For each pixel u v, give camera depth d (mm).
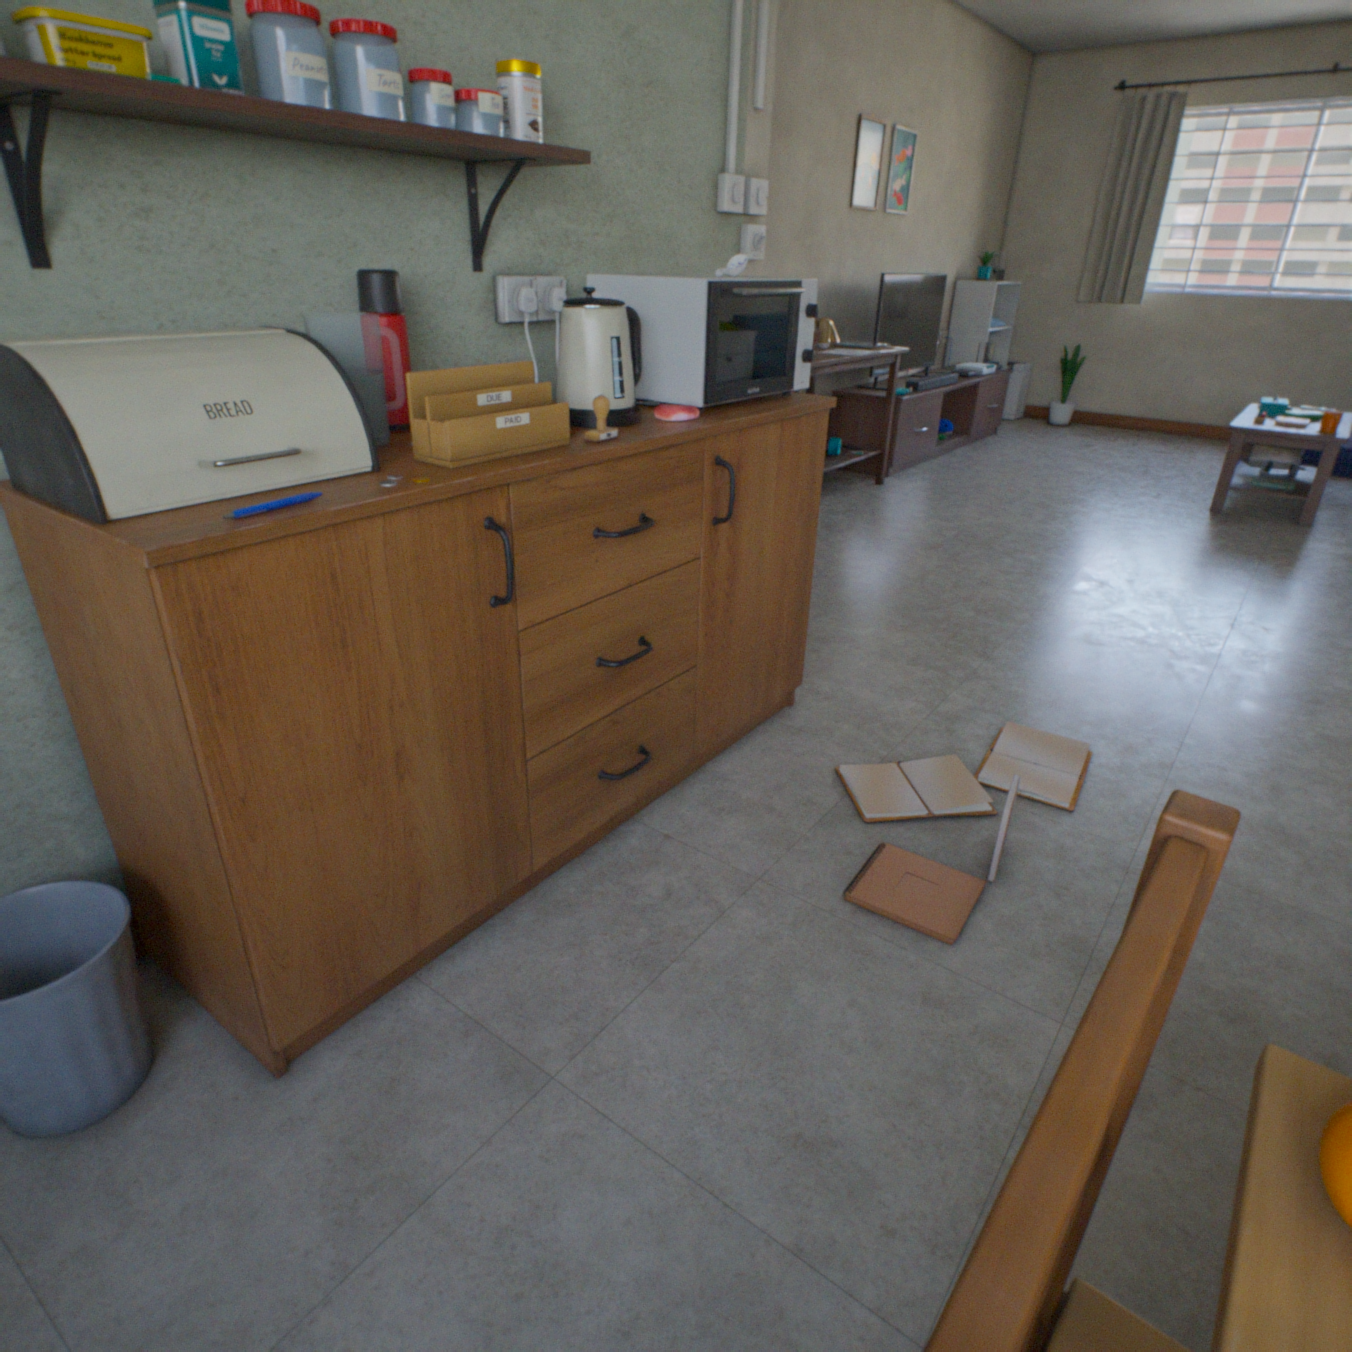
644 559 1653
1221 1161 1224
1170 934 392
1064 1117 306
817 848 1854
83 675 1208
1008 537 4029
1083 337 6858
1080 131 6416
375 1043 1370
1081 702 2511
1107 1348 611
